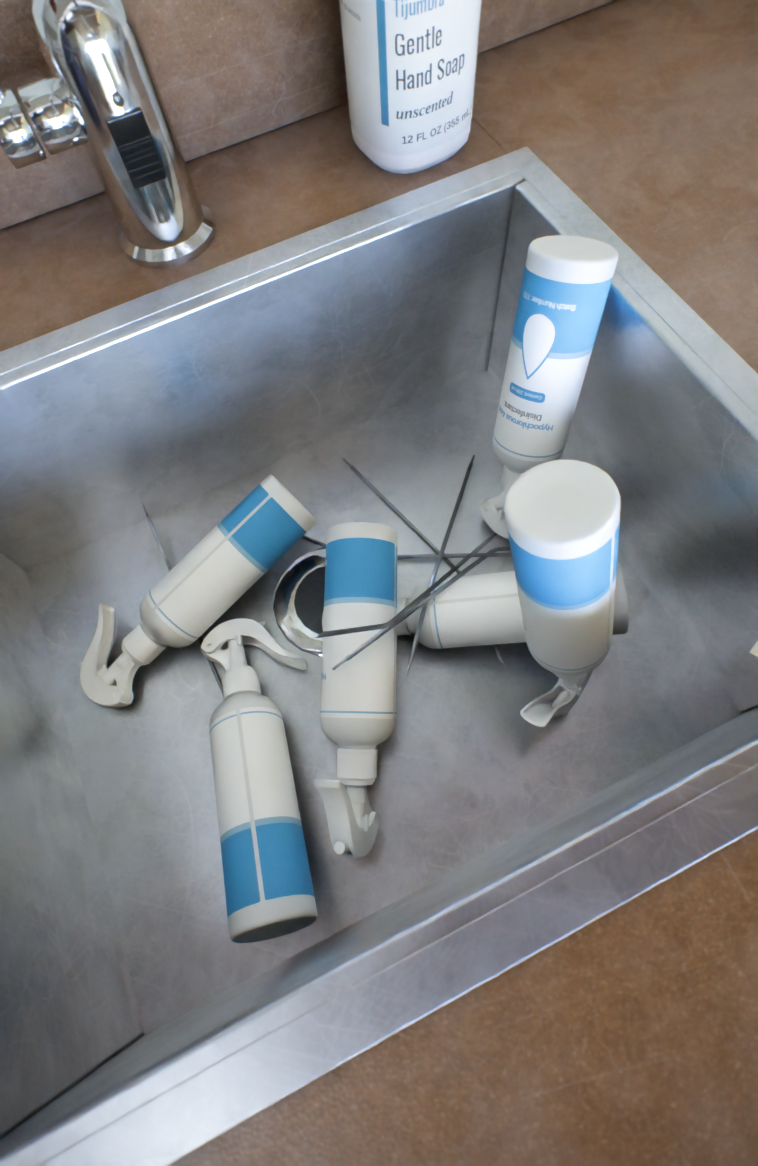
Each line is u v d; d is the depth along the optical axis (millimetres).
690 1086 185
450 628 374
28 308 351
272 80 378
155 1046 248
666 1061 188
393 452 479
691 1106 183
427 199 361
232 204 375
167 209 332
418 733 389
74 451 386
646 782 268
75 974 299
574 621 277
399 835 365
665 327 307
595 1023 193
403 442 482
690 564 361
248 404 419
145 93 289
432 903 237
